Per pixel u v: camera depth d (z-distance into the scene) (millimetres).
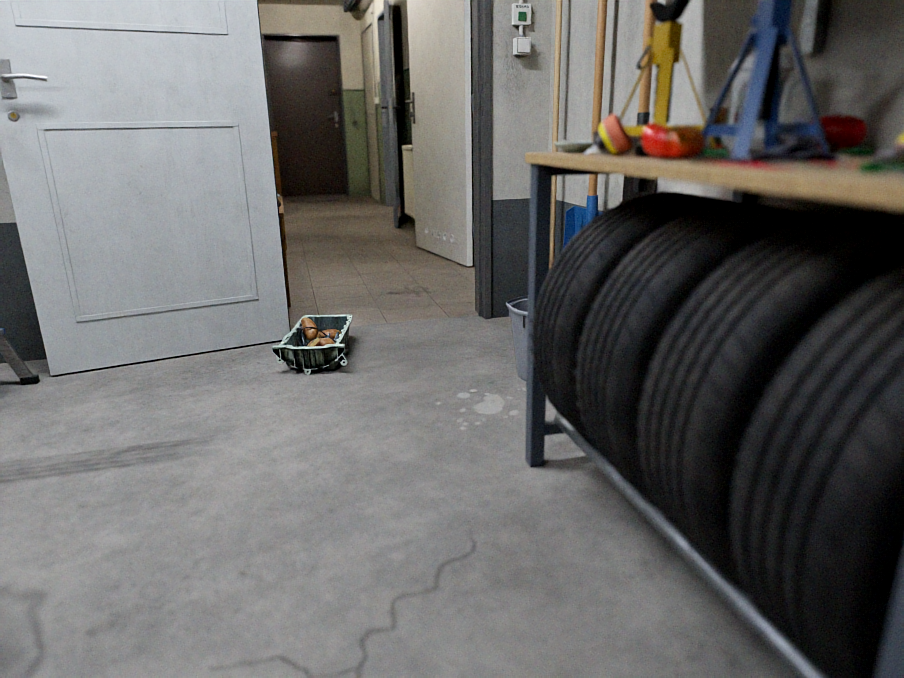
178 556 1373
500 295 3022
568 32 2574
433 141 4343
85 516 1523
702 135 1094
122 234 2380
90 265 2360
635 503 1299
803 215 1122
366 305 3309
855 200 647
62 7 2124
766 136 1196
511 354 2554
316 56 8430
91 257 2355
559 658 1090
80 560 1366
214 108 2405
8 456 1817
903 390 666
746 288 935
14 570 1339
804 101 1464
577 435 1562
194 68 2341
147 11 2231
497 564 1328
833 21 1369
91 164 2278
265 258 2636
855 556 680
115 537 1442
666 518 1146
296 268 4236
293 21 8017
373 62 7385
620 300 1168
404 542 1405
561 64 2663
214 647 1128
